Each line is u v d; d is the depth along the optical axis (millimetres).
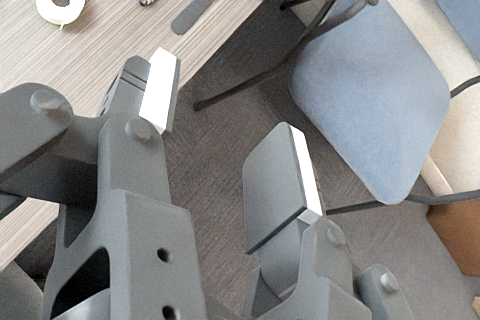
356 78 954
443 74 1170
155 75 108
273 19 1477
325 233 91
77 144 84
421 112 993
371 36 992
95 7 544
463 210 1328
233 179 1333
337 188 1417
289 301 80
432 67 1044
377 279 88
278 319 79
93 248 69
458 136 1266
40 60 516
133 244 59
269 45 1452
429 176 1491
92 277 73
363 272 92
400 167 947
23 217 479
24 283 723
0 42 509
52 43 523
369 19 1004
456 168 1360
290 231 99
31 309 711
